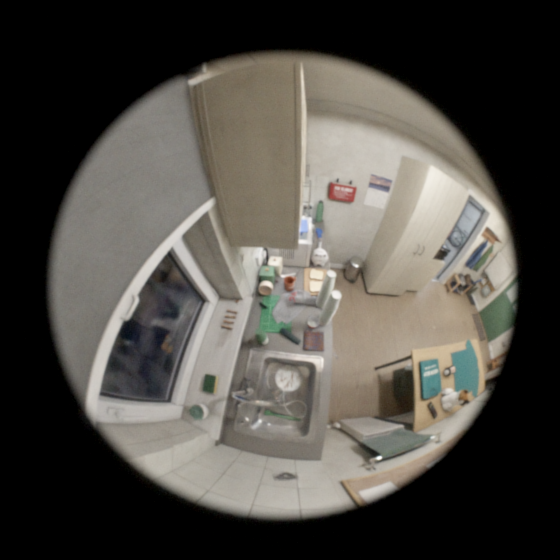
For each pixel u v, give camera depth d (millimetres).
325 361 818
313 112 802
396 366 1429
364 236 1923
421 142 648
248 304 891
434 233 1049
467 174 535
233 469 286
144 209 194
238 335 770
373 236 1883
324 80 294
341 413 1191
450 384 585
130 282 193
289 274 1250
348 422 939
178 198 280
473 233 1131
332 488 180
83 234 79
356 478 206
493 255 999
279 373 910
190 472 175
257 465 357
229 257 667
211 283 811
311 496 148
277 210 490
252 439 531
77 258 75
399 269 1598
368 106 526
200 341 693
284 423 699
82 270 87
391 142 828
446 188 636
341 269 2507
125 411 181
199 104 166
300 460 437
